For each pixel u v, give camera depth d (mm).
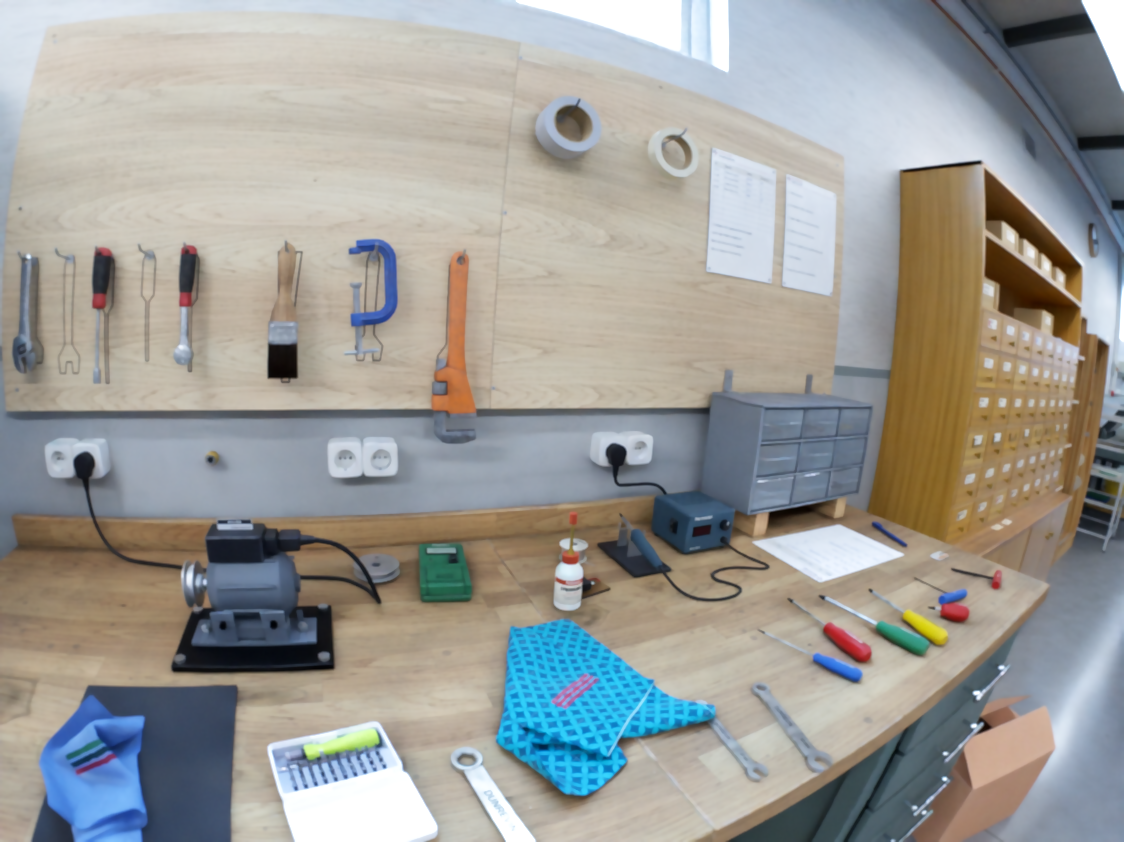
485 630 705
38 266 579
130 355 694
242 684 492
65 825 212
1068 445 2507
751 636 718
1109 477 2837
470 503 1048
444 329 933
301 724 456
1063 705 1363
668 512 1054
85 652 441
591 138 905
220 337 764
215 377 771
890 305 1525
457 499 1035
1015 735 942
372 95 791
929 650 639
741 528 1148
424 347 923
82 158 580
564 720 506
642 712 534
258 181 741
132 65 580
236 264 754
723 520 1024
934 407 1416
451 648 651
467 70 850
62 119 540
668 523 1053
